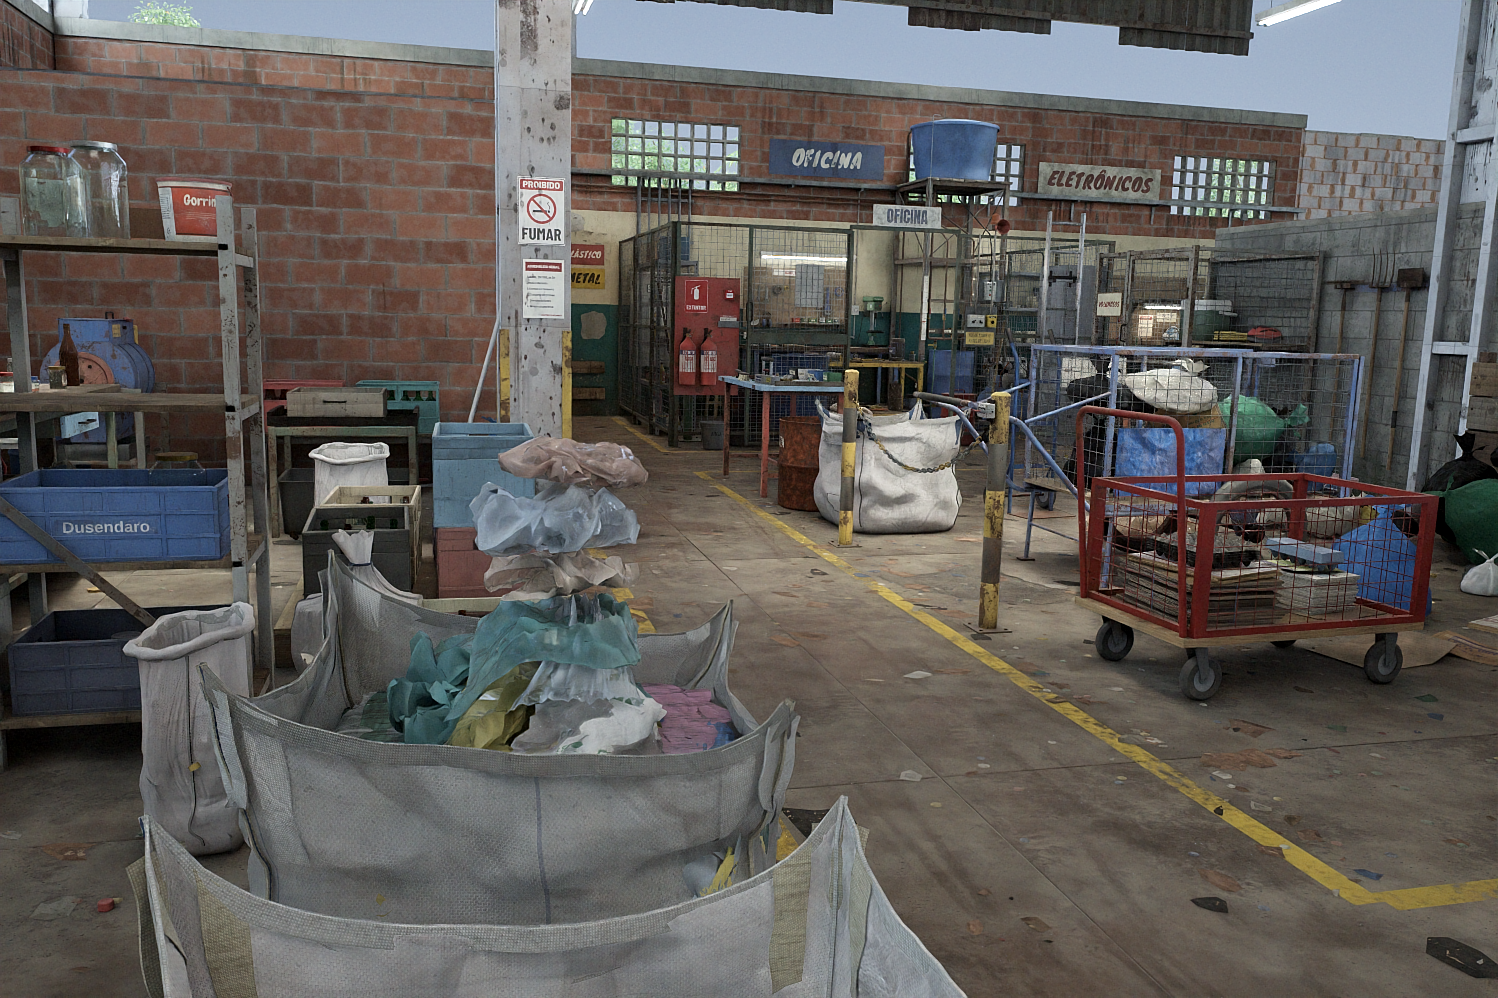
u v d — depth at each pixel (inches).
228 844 106.22
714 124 563.51
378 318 322.77
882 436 267.41
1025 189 606.54
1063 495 342.96
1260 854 111.65
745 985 52.33
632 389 525.67
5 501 119.12
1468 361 301.01
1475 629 199.03
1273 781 129.78
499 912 58.04
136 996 84.28
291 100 308.90
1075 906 101.09
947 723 145.84
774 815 62.93
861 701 153.42
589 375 566.24
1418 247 319.81
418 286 324.00
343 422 253.39
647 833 58.17
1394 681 168.16
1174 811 121.06
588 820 57.50
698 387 439.39
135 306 307.57
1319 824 118.77
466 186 322.94
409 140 317.51
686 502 312.68
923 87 583.65
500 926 48.78
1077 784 127.53
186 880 44.45
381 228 319.30
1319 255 352.15
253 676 139.81
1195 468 219.04
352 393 253.27
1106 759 135.09
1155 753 137.39
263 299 314.87
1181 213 631.59
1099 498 171.28
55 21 488.60
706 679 85.78
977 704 153.39
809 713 148.24
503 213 235.17
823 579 224.57
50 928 93.09
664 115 556.16
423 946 47.74
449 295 326.38
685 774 57.88
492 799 56.71
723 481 354.14
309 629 149.38
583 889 58.25
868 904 49.90
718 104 561.51
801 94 570.46
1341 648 184.14
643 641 85.57
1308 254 351.33
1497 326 296.21
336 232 316.68
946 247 600.39
